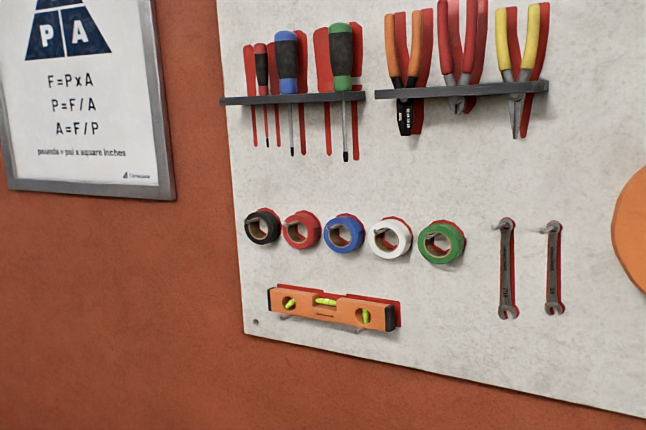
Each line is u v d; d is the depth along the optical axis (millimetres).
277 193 1125
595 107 826
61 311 1568
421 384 1061
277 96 1013
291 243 1101
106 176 1375
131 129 1306
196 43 1180
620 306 856
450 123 931
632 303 848
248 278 1201
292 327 1166
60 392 1634
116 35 1276
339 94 953
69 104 1393
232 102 1064
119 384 1500
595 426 922
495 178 911
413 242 1000
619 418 903
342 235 1069
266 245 1162
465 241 953
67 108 1399
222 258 1249
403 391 1083
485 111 901
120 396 1506
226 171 1201
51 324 1601
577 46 824
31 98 1458
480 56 890
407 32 940
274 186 1126
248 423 1297
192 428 1391
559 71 840
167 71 1232
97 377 1540
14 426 1780
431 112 944
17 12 1423
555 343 912
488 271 944
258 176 1141
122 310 1444
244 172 1156
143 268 1379
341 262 1080
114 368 1499
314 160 1070
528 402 968
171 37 1209
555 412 949
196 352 1340
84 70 1346
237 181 1169
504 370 961
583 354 894
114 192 1360
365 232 1043
